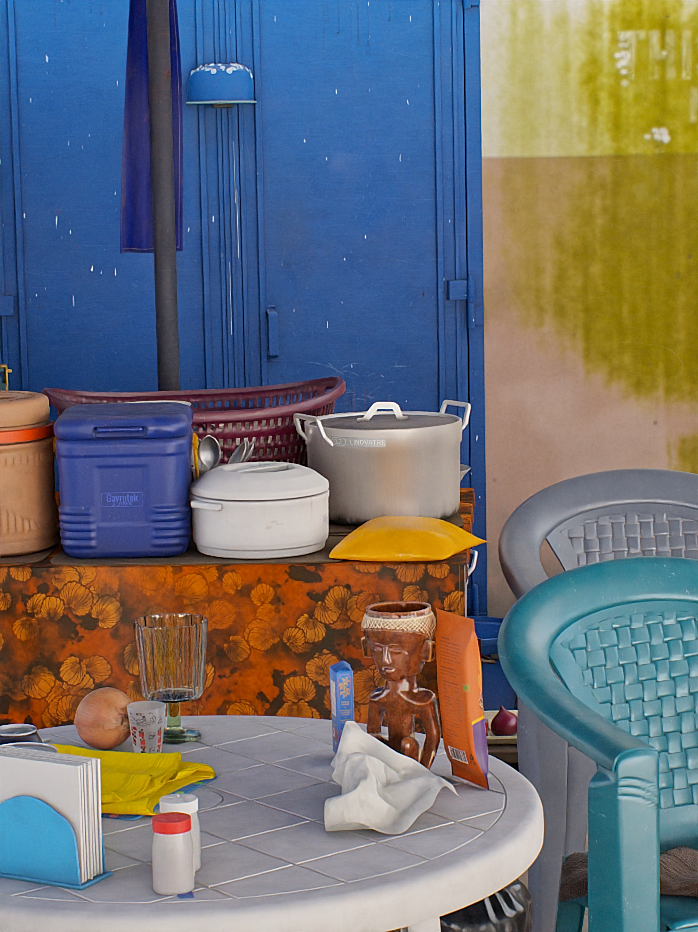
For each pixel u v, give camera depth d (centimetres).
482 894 244.5
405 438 440.9
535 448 599.3
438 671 271.6
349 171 580.3
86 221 569.3
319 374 585.4
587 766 403.5
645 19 590.4
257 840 252.0
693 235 600.2
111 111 567.0
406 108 581.0
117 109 567.3
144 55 512.3
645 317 600.5
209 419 453.7
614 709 346.7
